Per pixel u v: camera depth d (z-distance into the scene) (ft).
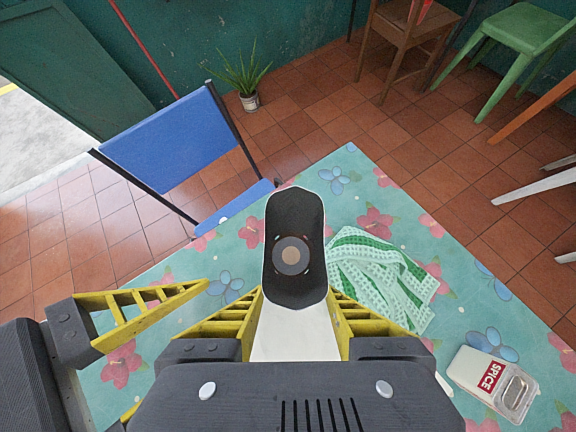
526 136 4.242
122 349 1.100
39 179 4.846
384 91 4.515
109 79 3.596
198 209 4.180
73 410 0.314
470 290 1.078
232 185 4.342
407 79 5.172
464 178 3.981
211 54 4.569
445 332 1.015
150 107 4.230
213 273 1.221
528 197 3.731
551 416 0.867
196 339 0.321
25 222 4.397
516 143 4.195
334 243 1.097
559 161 3.581
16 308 3.680
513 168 3.981
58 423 0.284
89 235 4.146
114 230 4.145
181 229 4.035
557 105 4.468
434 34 3.729
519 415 0.698
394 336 0.358
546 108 4.432
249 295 0.492
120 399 1.013
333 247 1.073
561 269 3.231
